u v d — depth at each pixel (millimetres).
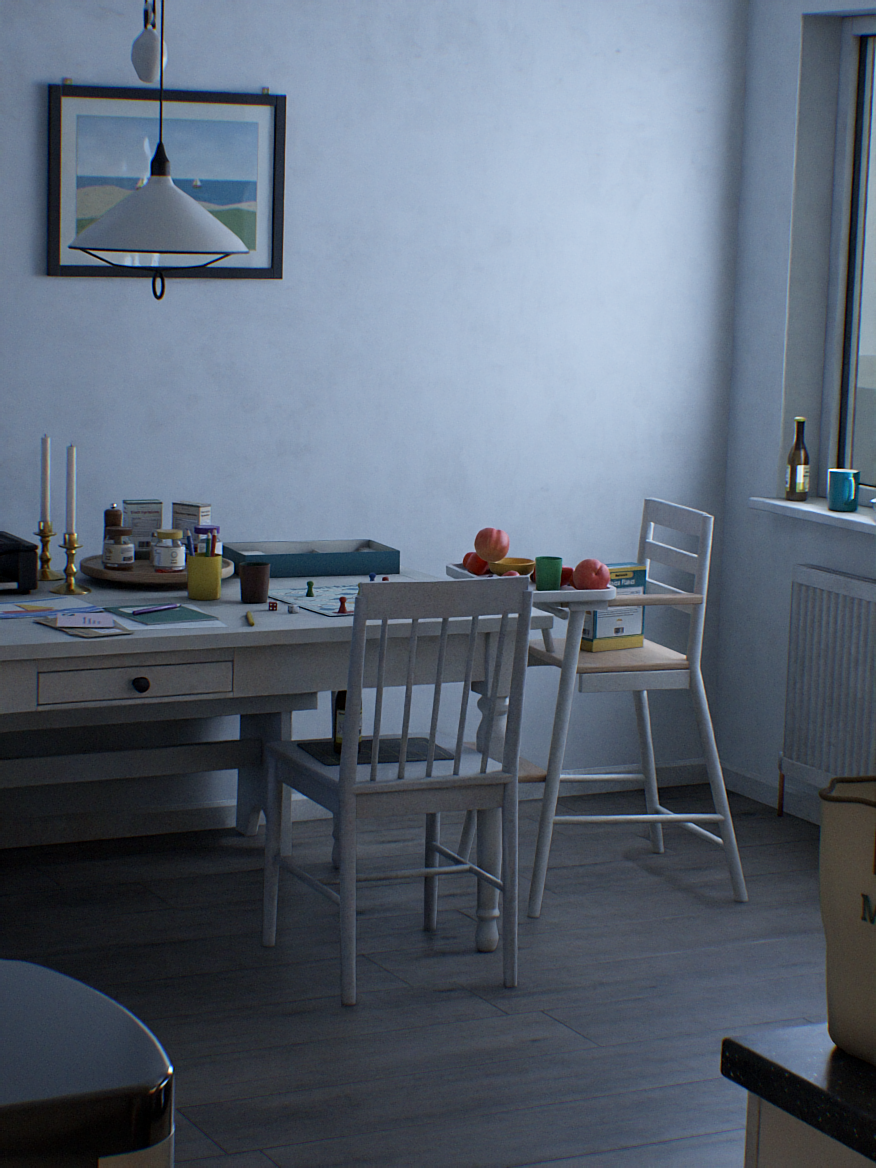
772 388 7139
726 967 5696
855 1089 2258
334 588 5879
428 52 6737
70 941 5737
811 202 7053
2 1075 1685
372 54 6665
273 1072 4938
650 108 7067
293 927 5897
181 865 6397
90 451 6472
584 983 5550
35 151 6294
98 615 5396
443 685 7034
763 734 7248
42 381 6388
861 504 7019
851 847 2306
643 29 7020
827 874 2336
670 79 7082
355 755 5308
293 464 6732
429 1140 4613
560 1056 5080
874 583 6646
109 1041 1758
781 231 7070
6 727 6141
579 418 7107
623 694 7306
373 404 6813
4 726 6138
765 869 6531
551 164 6951
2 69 6227
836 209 7062
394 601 5250
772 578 7177
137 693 5269
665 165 7115
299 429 6726
